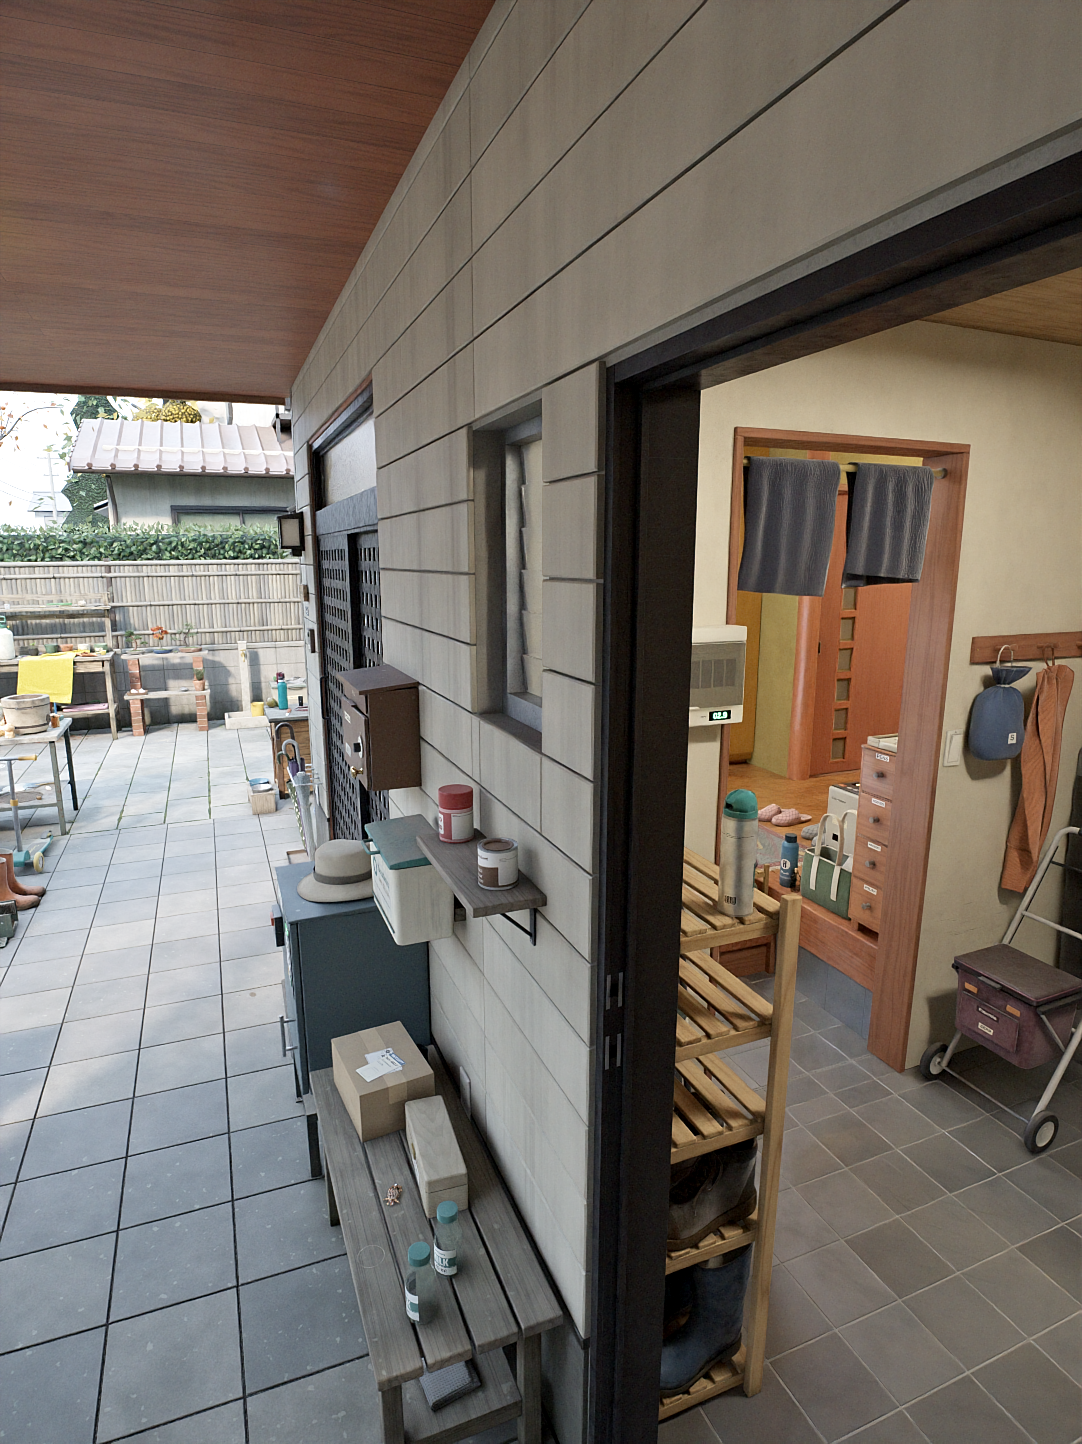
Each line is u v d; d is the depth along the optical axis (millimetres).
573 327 1156
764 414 2106
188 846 5078
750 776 5167
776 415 2121
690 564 1186
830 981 3171
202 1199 2263
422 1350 1409
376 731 2178
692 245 872
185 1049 2967
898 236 637
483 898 1419
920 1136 2499
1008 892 2857
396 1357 1382
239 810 5803
